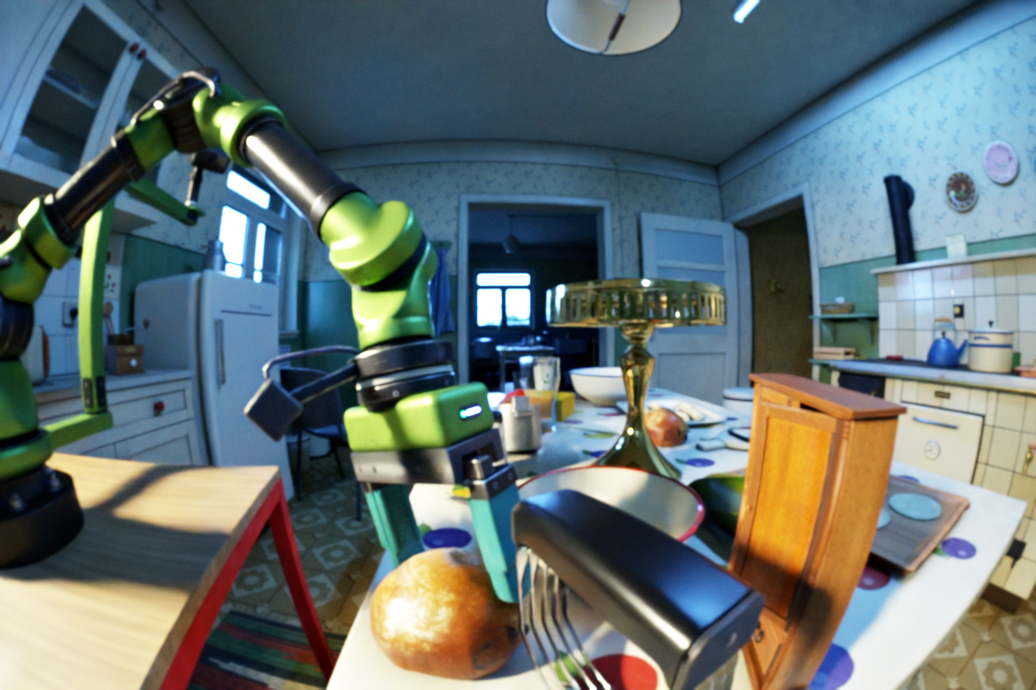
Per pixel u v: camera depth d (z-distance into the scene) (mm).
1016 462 424
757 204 2679
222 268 1321
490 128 2757
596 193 3076
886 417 98
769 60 1531
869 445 101
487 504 179
